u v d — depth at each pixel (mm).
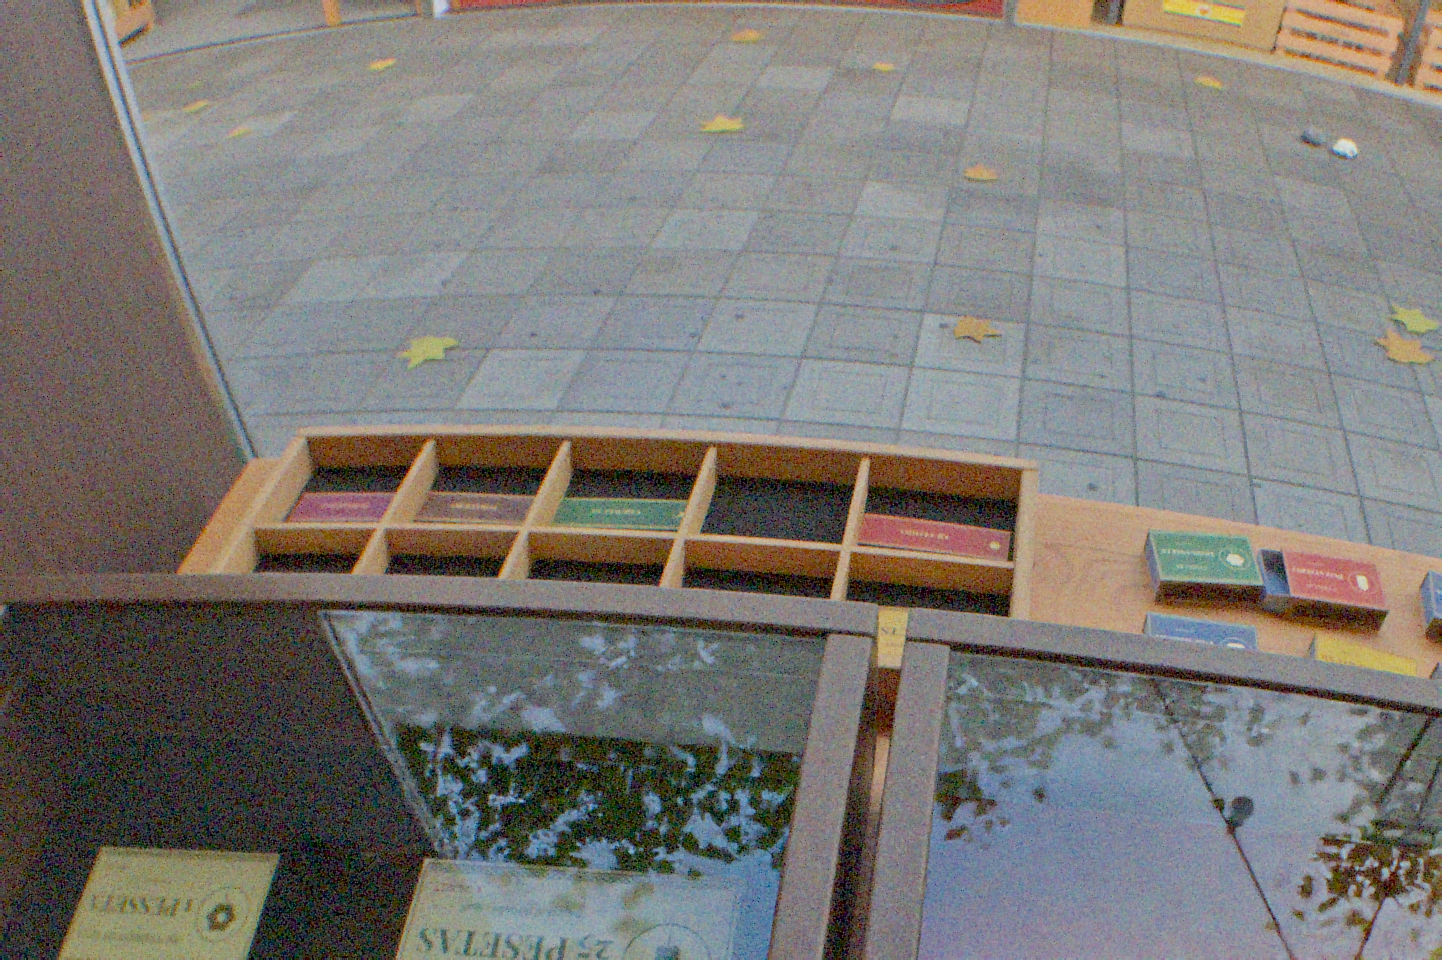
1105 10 3187
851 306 1995
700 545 497
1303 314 2175
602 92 2486
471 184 2178
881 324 1966
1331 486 1873
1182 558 536
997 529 543
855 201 2221
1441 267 2412
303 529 478
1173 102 2752
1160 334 2054
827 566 508
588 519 518
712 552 501
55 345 389
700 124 2393
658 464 535
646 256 2035
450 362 1811
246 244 2021
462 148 2281
